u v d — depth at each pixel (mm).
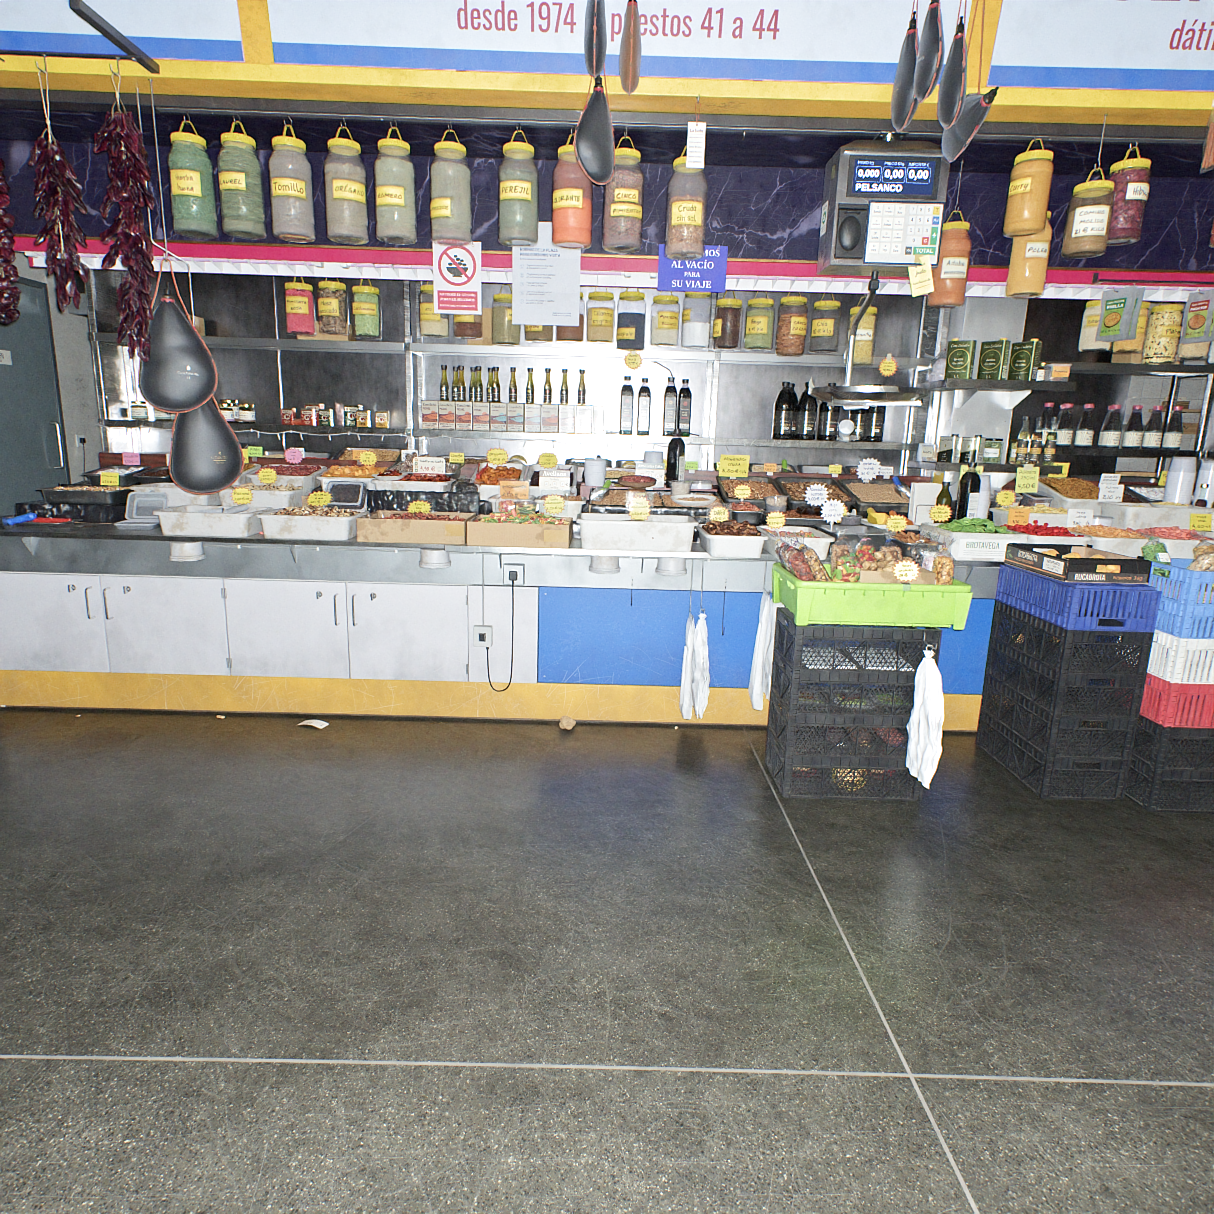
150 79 2647
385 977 1819
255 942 1929
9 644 3337
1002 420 3901
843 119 2780
